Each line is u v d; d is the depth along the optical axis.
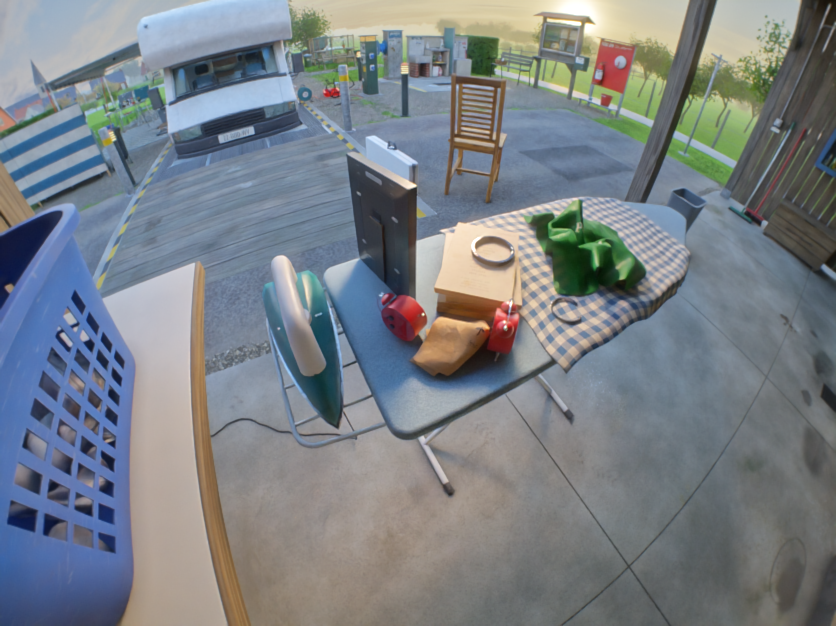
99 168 3.525
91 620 0.145
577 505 1.006
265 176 3.036
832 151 1.696
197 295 0.553
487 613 0.765
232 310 1.725
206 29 3.151
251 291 1.835
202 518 0.289
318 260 2.032
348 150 3.451
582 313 0.538
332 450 1.191
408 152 3.361
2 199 0.435
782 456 0.966
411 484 1.102
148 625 0.190
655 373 1.398
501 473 1.122
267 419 1.271
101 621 0.157
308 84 7.615
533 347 0.490
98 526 0.206
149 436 0.352
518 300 0.511
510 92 6.488
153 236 2.341
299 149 3.569
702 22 0.987
